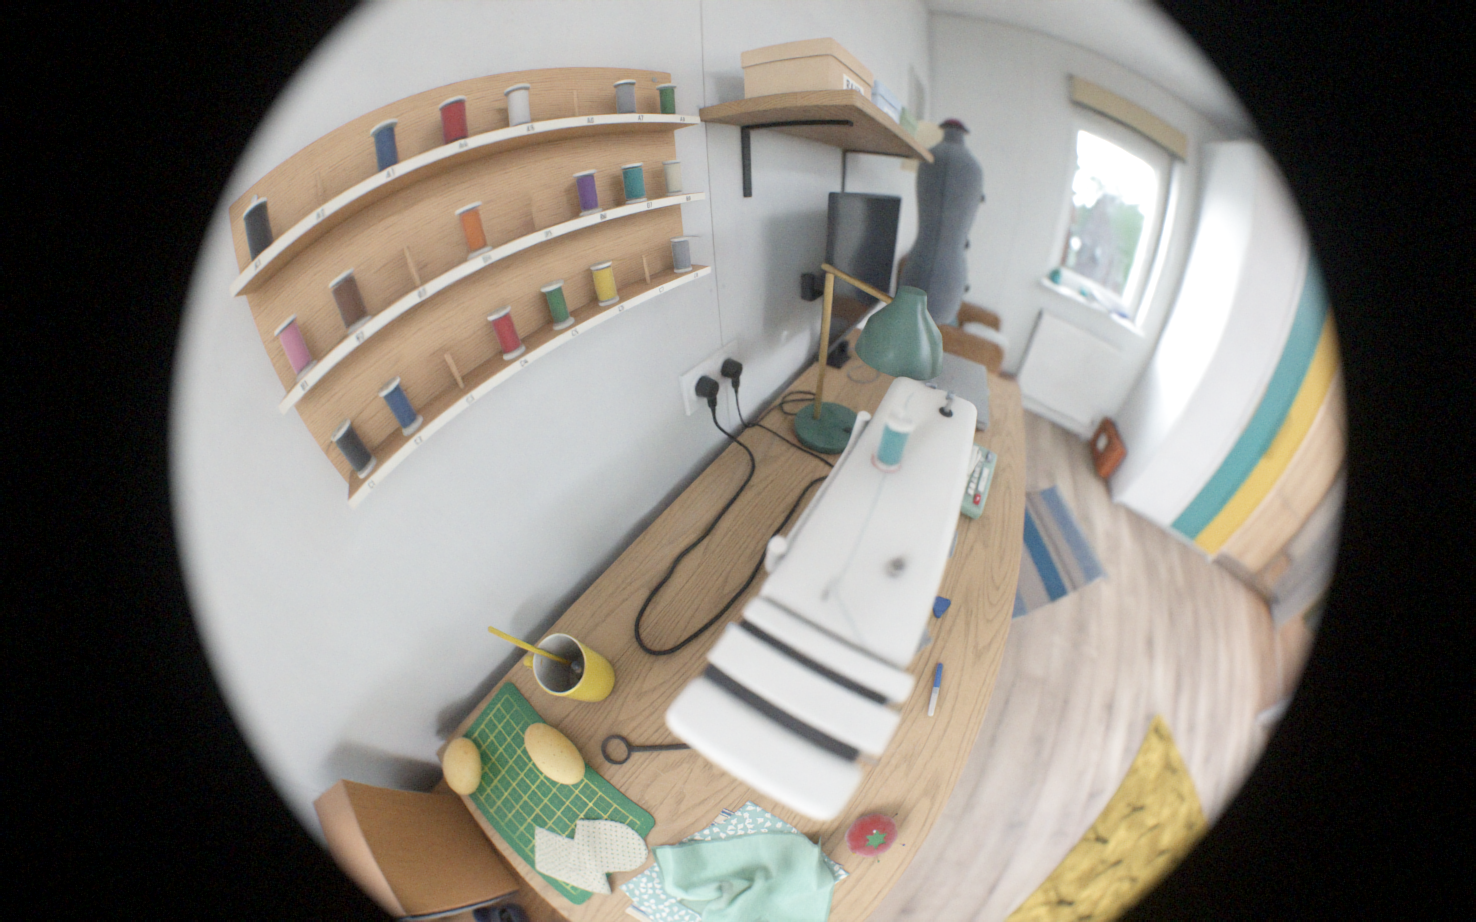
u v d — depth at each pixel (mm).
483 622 335
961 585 450
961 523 534
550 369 341
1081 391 1563
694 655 401
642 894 135
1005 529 513
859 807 238
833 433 681
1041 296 1514
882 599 183
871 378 867
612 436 467
